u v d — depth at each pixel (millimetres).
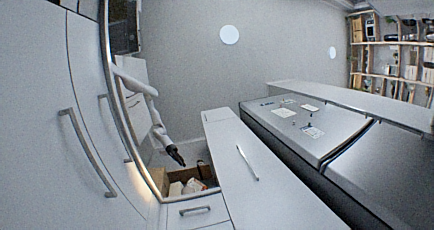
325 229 294
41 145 76
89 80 231
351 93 1289
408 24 1186
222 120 1415
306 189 502
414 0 333
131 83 674
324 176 465
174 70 1786
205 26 1773
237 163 762
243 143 968
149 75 1679
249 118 1253
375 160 372
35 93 76
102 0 241
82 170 154
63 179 100
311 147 585
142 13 1422
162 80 1760
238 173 680
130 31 793
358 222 258
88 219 111
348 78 3293
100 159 226
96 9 228
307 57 2515
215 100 2094
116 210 203
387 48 2017
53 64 115
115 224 173
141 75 1220
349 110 907
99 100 270
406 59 1590
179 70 1810
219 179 645
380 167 328
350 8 2348
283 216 399
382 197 217
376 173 313
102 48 285
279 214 412
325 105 1094
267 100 1433
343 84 3238
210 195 543
